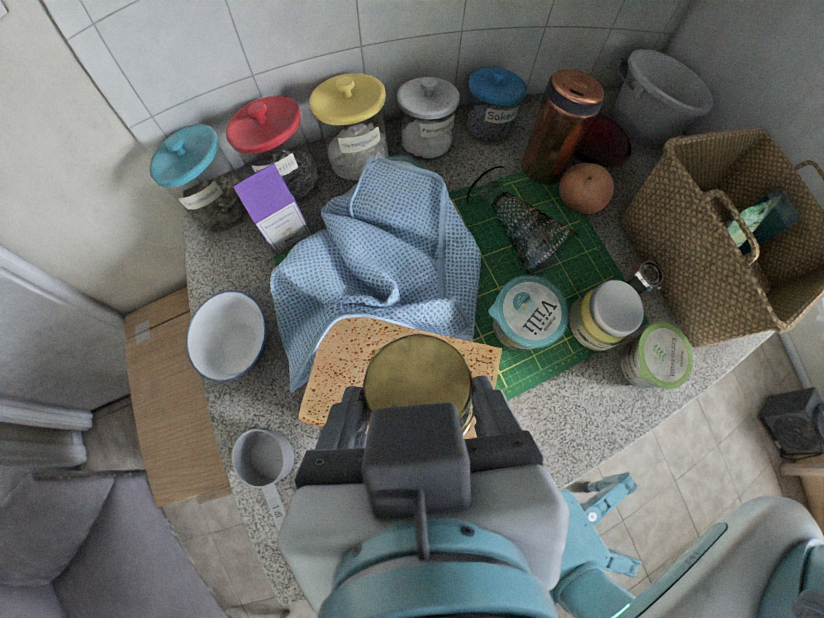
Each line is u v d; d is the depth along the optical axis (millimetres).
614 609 624
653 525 1189
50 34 139
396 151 516
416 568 68
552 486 108
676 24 537
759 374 1514
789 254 492
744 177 526
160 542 609
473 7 398
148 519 623
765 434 1402
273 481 301
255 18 283
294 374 339
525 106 599
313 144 499
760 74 448
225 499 987
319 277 367
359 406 181
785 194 448
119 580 460
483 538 84
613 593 685
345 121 372
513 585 69
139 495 647
